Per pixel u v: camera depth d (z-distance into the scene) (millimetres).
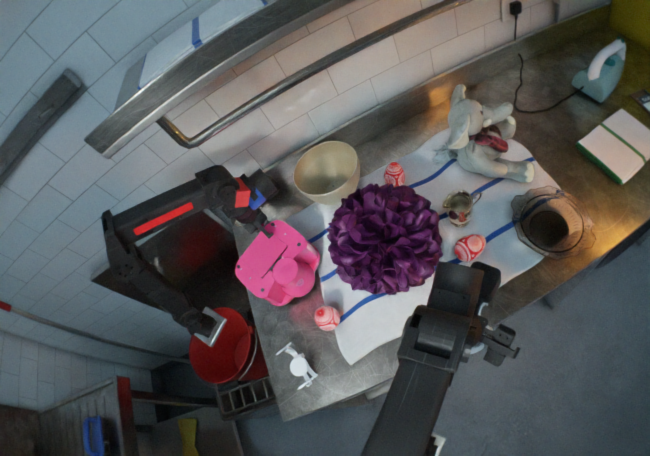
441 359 283
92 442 807
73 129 636
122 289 1096
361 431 1393
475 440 1192
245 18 341
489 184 768
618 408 985
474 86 936
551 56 879
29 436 907
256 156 920
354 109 905
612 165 634
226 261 1188
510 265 660
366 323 727
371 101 901
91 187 777
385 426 259
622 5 738
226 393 1293
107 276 1012
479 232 723
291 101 817
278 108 821
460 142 706
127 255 542
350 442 1384
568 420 1067
